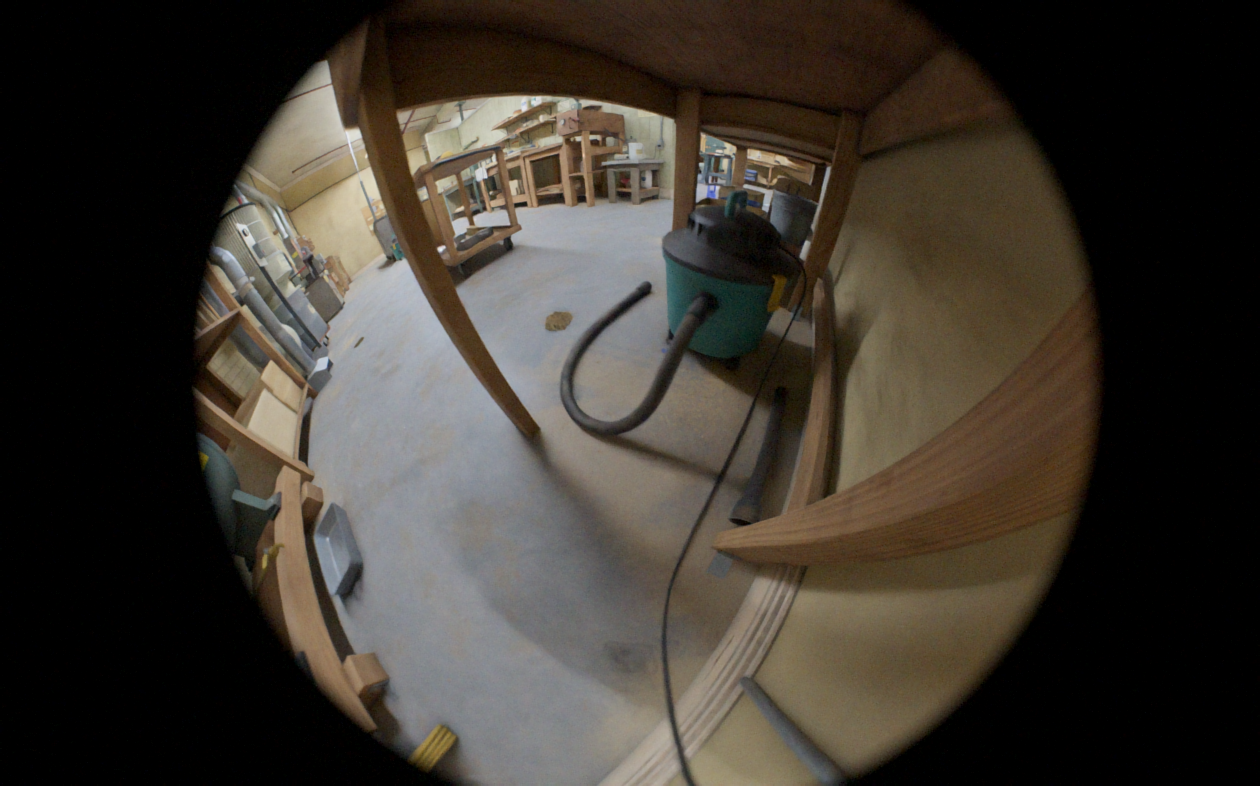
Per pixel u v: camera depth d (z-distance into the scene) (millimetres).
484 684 139
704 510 445
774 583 272
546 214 2169
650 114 1658
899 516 61
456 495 434
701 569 368
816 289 718
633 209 2019
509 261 1294
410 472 446
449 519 390
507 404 441
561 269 1136
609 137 2054
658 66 288
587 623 289
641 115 1698
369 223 2537
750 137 739
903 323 251
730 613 298
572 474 502
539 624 273
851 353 452
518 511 434
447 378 677
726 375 682
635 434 569
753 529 252
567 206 2372
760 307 507
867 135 250
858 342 426
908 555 71
